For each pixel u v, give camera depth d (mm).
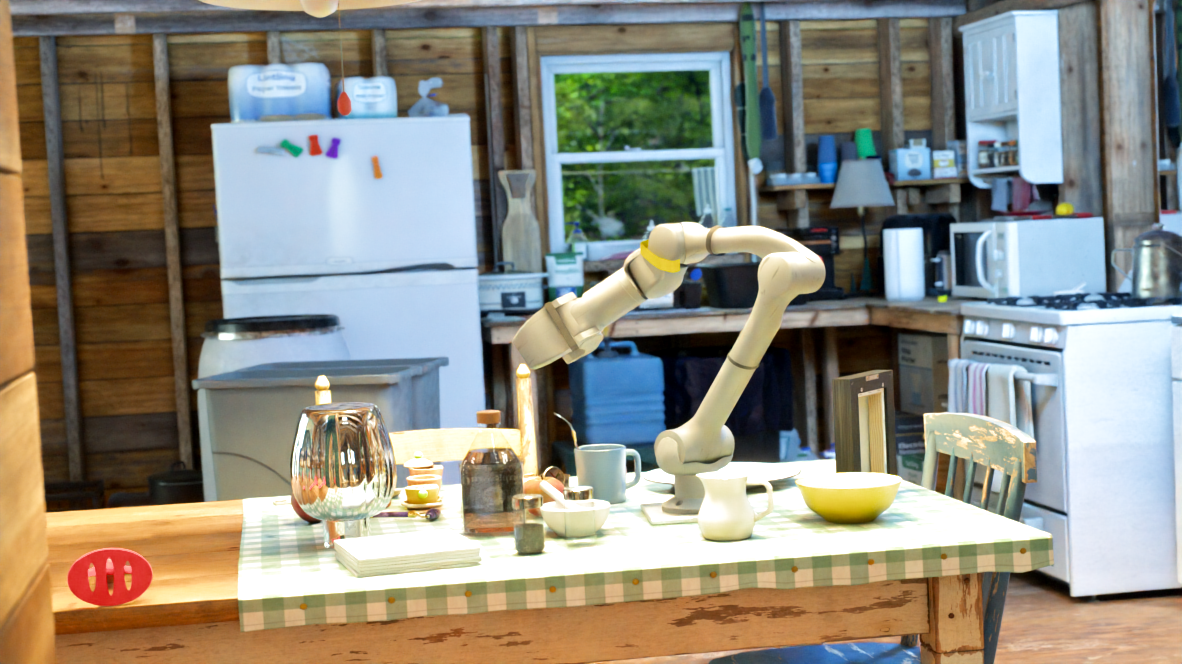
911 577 2340
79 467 6724
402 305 6076
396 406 4233
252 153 5972
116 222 6845
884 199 6855
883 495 2505
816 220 7347
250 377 4477
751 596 2368
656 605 2346
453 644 2300
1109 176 6096
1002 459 2690
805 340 7211
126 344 6876
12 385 1249
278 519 2786
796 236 7008
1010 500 2599
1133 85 6068
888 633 2406
